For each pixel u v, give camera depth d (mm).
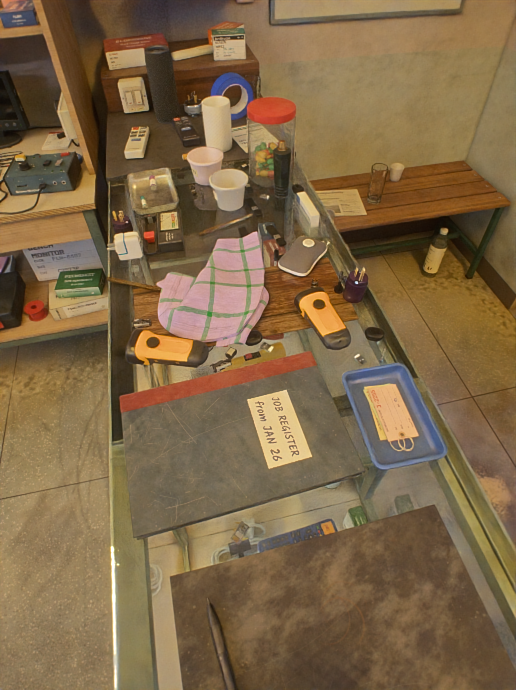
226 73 1207
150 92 1308
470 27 1643
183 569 951
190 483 551
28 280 1743
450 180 1943
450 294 2097
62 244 1631
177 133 1204
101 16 1368
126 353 669
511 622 489
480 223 2099
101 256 1373
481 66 1772
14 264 1796
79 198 1234
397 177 1920
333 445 582
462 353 1865
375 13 1524
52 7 1093
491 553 525
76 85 1253
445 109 1886
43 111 1538
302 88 1687
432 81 1777
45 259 1666
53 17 1086
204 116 1082
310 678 435
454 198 1849
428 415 610
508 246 1942
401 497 1472
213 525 1018
